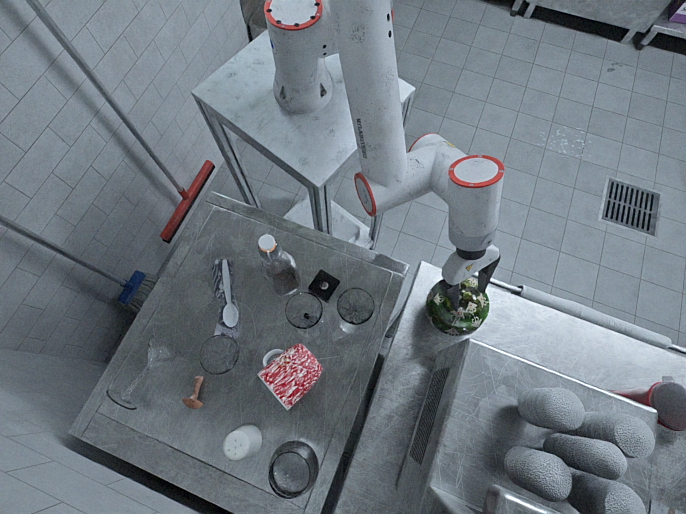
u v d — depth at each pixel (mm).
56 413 859
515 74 2336
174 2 1394
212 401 707
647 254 1937
